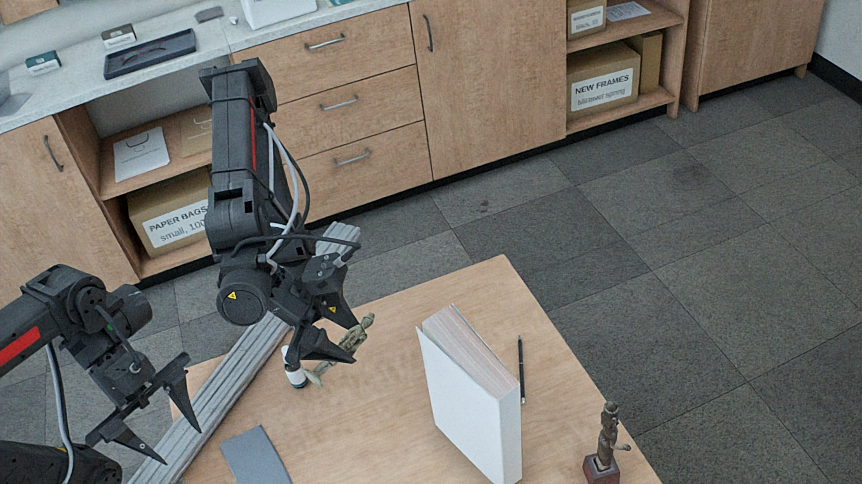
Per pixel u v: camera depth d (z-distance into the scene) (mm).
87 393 2110
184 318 2301
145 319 873
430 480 959
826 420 1721
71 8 2042
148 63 1876
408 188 2494
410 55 2152
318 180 2331
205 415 1059
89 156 2108
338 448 1014
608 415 808
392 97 2228
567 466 947
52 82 1926
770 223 2280
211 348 2189
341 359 931
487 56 2254
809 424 1721
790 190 2388
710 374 1885
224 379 1108
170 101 2367
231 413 1081
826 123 2653
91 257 2184
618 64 2554
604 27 2442
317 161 2281
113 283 2281
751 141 2618
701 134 2685
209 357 2163
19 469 730
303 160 2259
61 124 1885
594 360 1977
